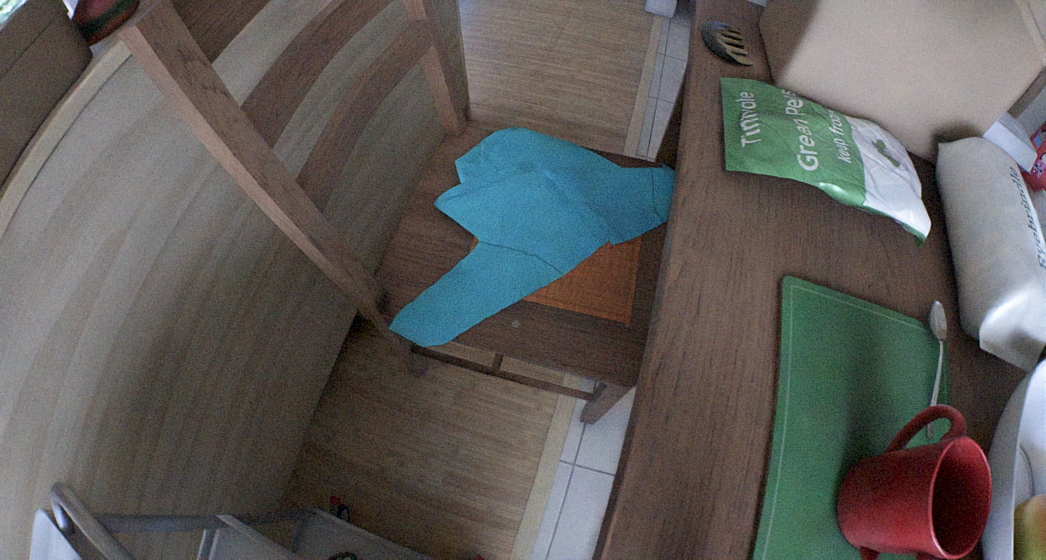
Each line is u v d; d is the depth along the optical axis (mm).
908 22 274
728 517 245
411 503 896
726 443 266
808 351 289
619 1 1805
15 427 199
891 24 287
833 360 286
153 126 341
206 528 416
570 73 1520
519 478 932
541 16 1705
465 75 1222
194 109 243
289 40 509
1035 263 217
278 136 351
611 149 1354
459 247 660
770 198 356
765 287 317
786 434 262
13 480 184
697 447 265
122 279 352
